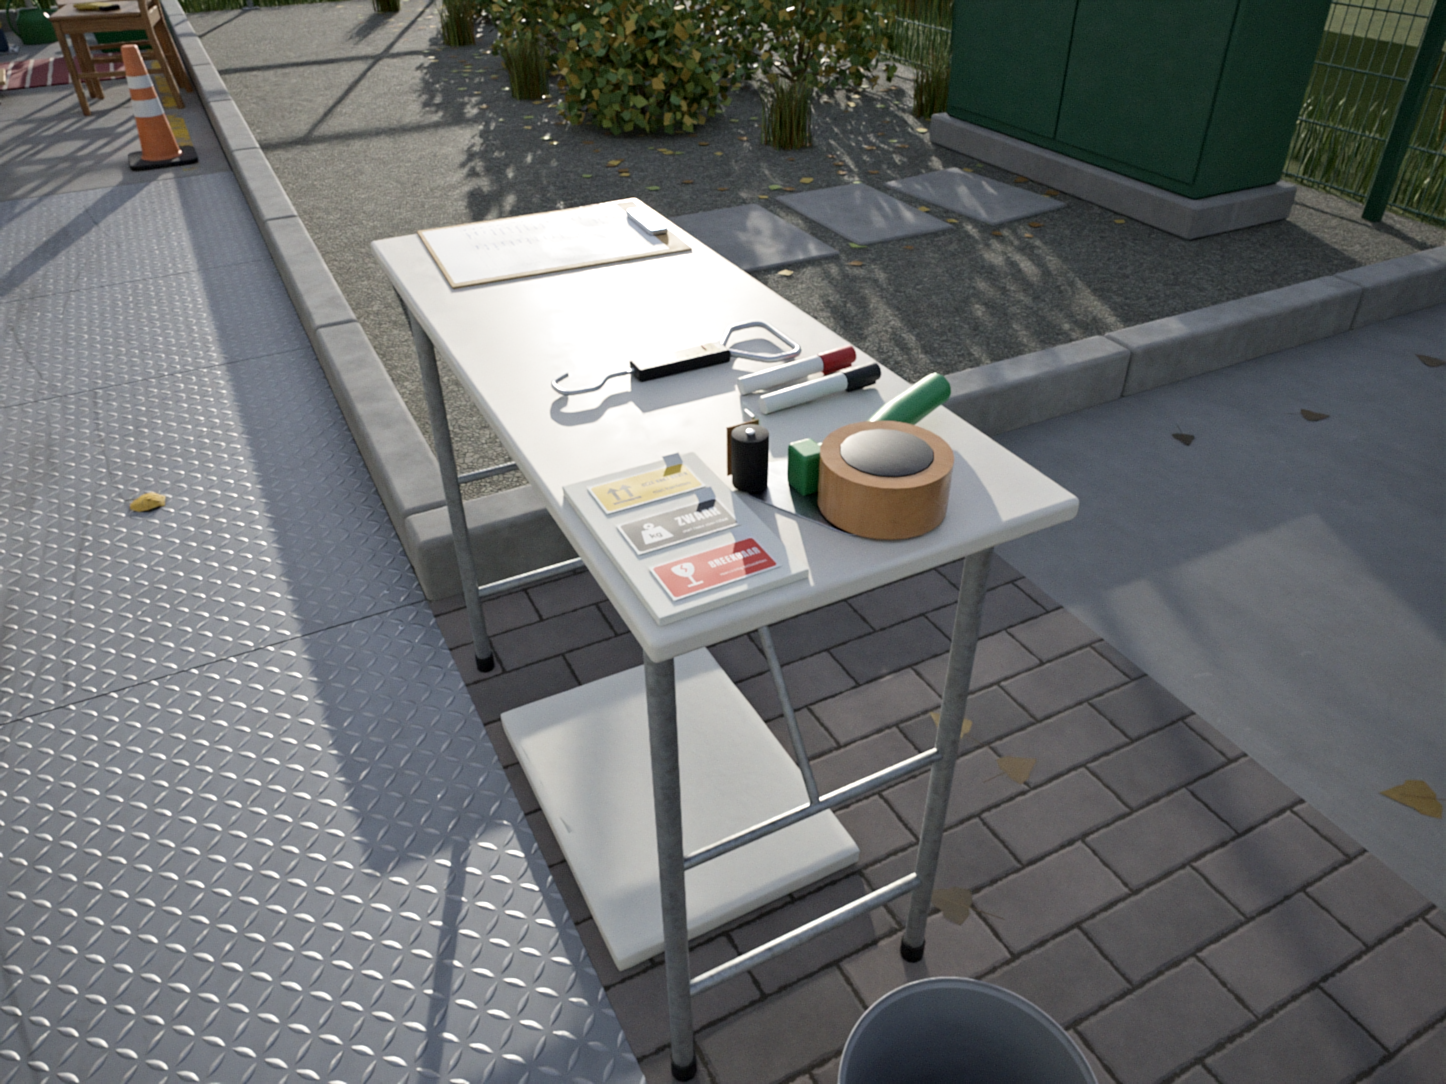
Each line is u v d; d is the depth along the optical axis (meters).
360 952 1.345
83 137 4.798
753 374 1.024
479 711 1.706
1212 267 3.344
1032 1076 1.028
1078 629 1.869
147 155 4.380
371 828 1.510
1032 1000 1.286
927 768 1.600
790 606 0.767
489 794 1.562
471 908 1.399
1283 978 1.307
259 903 1.406
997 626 1.877
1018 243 3.534
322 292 2.862
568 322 1.175
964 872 1.443
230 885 1.430
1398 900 1.399
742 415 0.992
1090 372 2.497
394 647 1.838
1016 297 3.142
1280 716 1.687
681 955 1.062
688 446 0.944
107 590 1.977
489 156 4.466
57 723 1.687
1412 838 1.484
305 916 1.389
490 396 1.027
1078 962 1.328
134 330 2.979
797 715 1.695
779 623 1.887
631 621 0.751
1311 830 1.497
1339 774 1.584
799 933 1.176
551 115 5.067
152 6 5.308
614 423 0.980
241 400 2.617
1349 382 2.670
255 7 8.004
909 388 0.953
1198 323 2.661
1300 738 1.646
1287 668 1.781
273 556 2.065
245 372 2.748
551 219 1.462
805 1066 1.220
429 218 3.785
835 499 0.819
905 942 1.320
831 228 3.643
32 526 2.157
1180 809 1.531
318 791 1.568
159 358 2.823
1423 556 2.046
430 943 1.356
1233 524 2.141
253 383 2.695
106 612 1.922
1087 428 2.475
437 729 1.673
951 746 1.100
